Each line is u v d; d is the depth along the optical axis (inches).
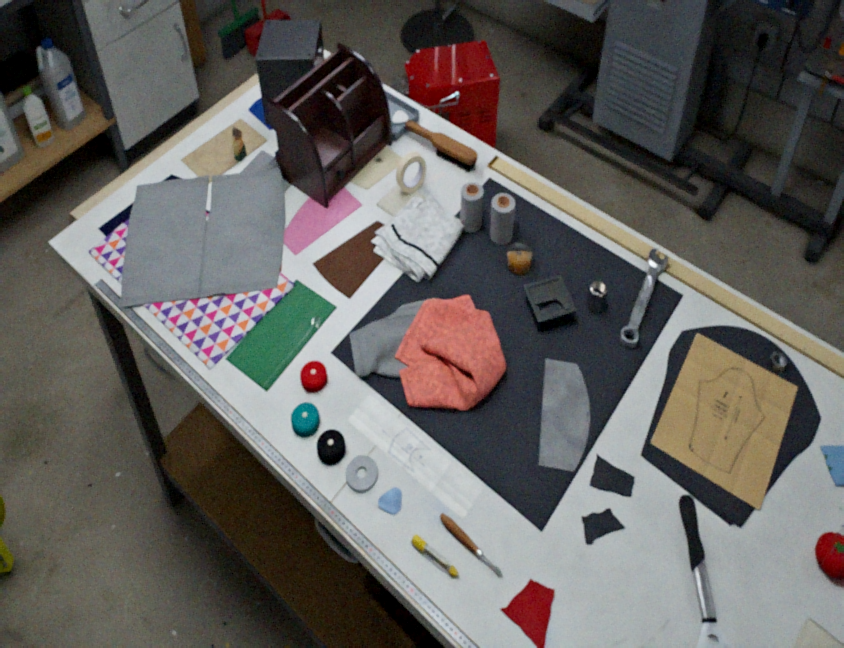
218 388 60.30
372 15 165.77
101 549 92.85
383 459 56.18
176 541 93.30
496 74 114.29
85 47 119.92
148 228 71.03
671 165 133.93
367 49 157.79
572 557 51.39
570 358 61.38
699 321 63.49
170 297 65.79
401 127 79.77
